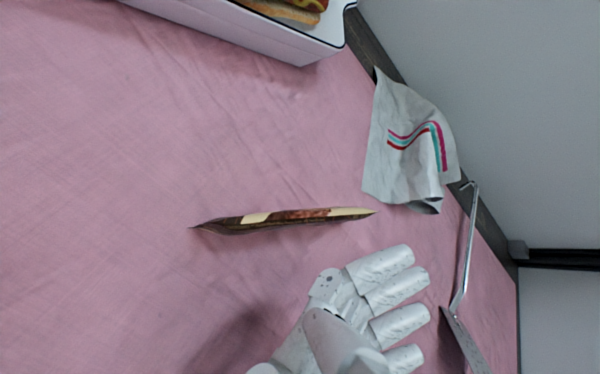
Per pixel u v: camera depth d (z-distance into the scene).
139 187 0.185
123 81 0.194
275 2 0.267
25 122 0.156
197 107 0.226
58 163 0.161
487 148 0.522
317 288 0.098
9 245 0.141
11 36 0.161
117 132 0.184
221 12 0.207
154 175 0.193
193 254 0.197
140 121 0.195
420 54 0.455
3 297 0.136
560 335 0.537
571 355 0.506
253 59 0.278
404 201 0.351
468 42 0.408
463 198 0.557
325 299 0.092
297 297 0.246
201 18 0.218
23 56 0.162
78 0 0.188
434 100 0.503
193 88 0.228
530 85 0.410
